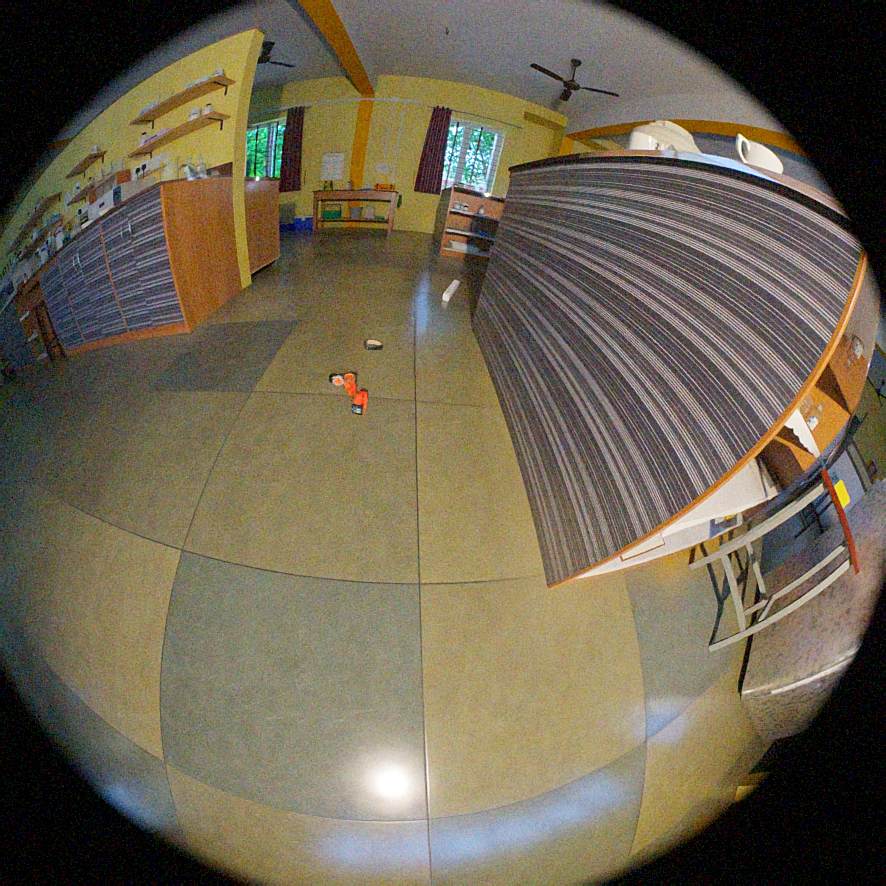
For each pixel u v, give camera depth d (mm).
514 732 334
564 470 582
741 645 355
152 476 572
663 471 311
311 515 619
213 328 1143
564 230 526
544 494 658
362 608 500
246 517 579
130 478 542
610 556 397
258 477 657
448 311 1528
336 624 467
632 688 374
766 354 131
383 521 642
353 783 226
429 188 3660
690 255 209
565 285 565
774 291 94
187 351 989
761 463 531
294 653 407
